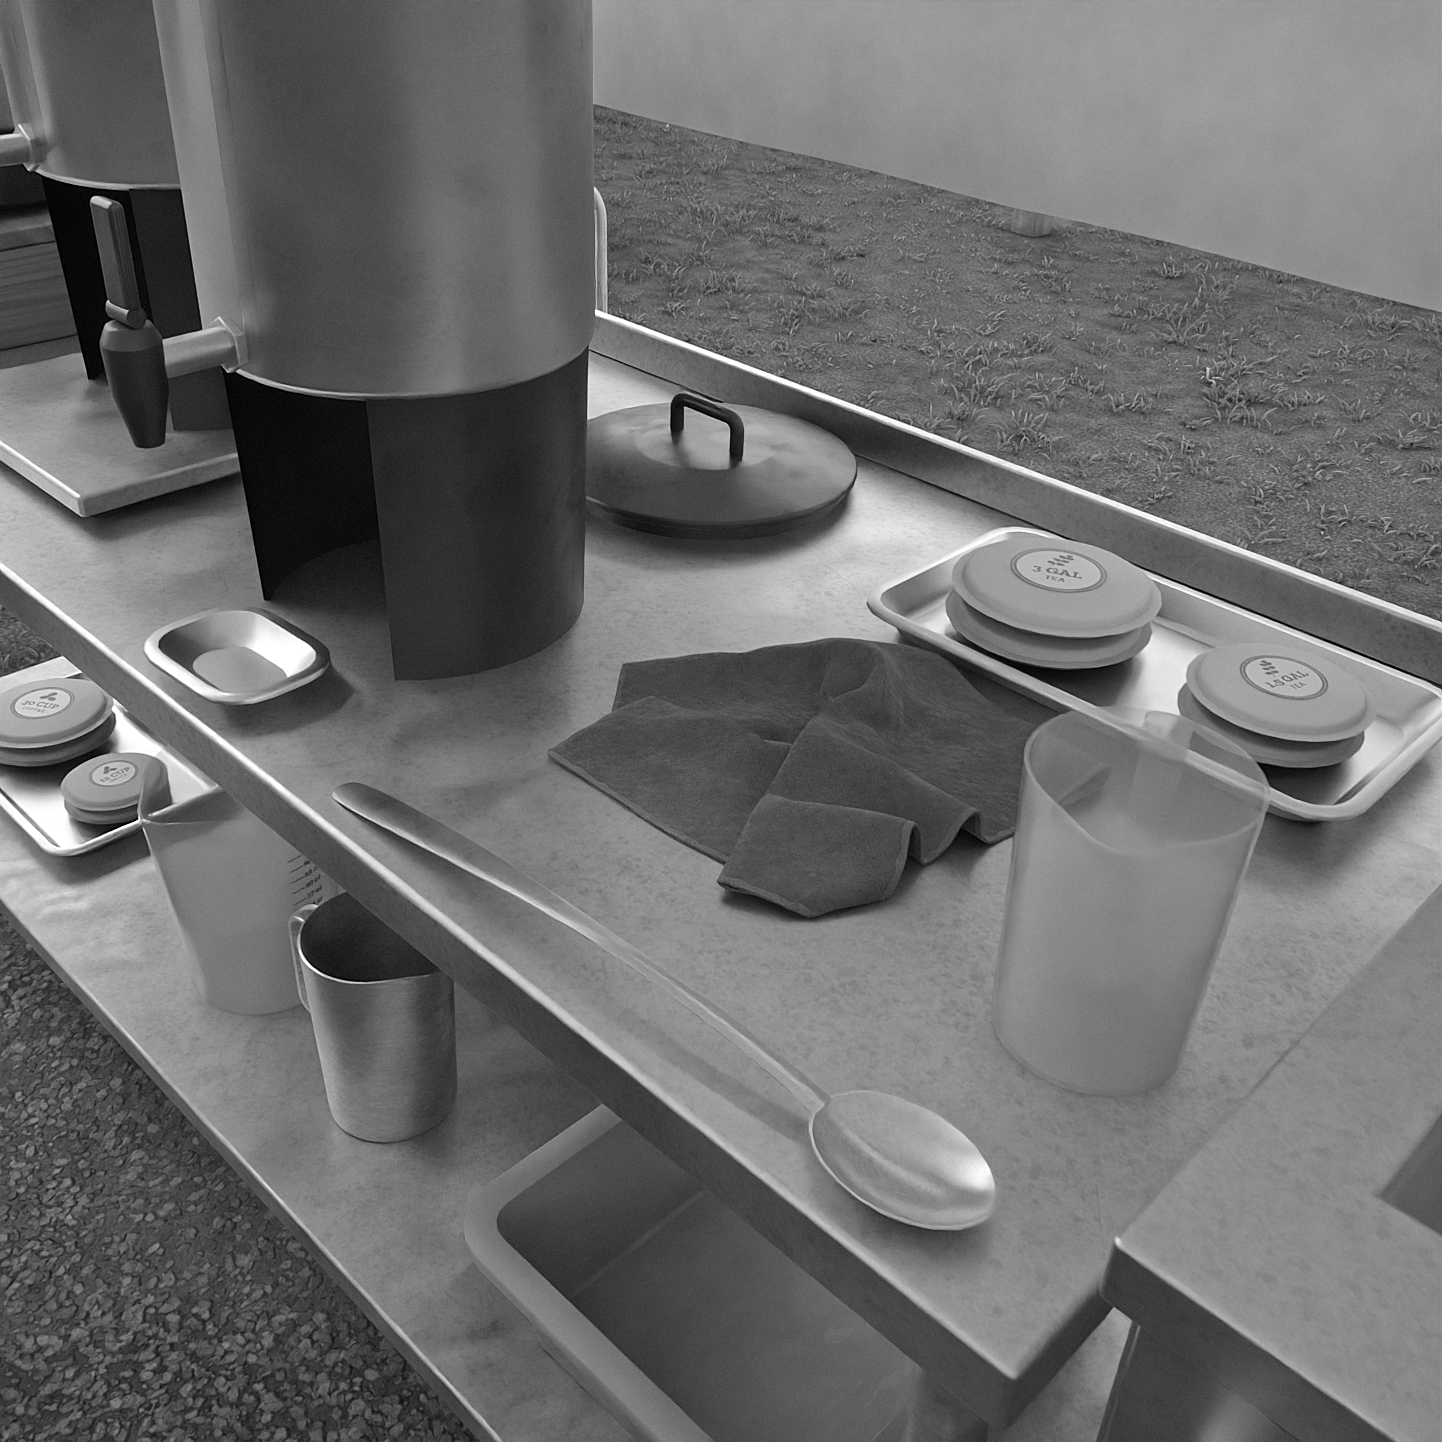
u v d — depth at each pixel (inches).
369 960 52.90
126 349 31.57
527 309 33.82
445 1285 46.96
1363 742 36.18
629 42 55.69
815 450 48.94
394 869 31.38
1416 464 134.89
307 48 29.46
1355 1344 18.22
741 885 30.80
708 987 28.75
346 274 31.85
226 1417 53.20
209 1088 53.42
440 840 31.34
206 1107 52.67
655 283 171.94
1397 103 38.10
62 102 42.45
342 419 42.24
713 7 52.06
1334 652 39.08
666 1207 49.19
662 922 30.31
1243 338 163.92
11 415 48.27
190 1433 52.64
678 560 44.13
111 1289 57.39
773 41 50.91
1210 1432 20.12
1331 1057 22.35
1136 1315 19.60
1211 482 129.36
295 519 42.10
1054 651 38.62
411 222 31.45
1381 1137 21.05
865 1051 27.49
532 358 34.52
